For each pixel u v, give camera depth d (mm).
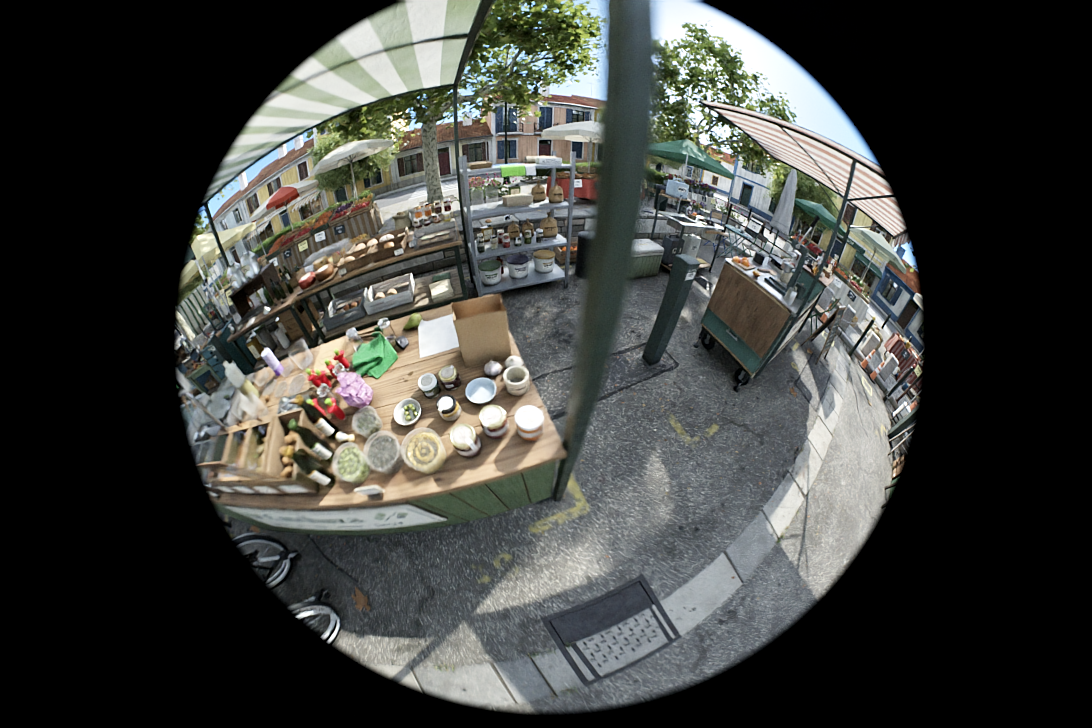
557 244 2345
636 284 2908
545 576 870
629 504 1175
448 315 1001
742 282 1410
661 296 2741
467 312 776
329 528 579
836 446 1084
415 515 650
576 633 589
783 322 1145
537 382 1826
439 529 1018
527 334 2200
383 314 1990
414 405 675
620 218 217
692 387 1787
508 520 1111
